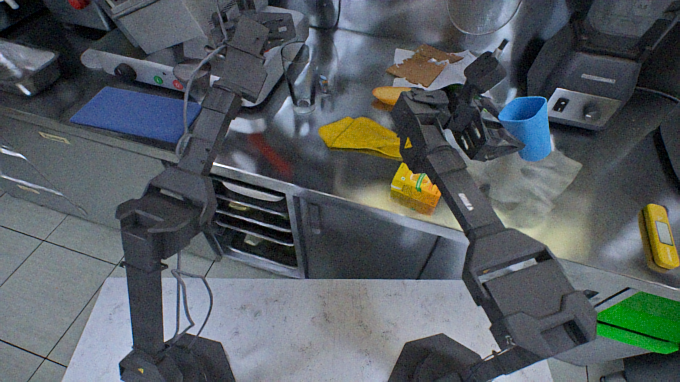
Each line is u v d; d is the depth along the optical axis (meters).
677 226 0.743
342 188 0.779
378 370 0.712
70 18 1.103
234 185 1.082
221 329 0.751
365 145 0.844
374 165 0.824
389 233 0.914
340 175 0.802
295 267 1.349
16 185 1.473
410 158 0.514
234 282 0.816
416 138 0.499
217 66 0.898
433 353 0.658
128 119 0.890
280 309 0.781
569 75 0.825
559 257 0.691
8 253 1.576
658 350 1.001
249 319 0.766
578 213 0.756
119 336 0.737
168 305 0.779
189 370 0.629
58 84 0.972
